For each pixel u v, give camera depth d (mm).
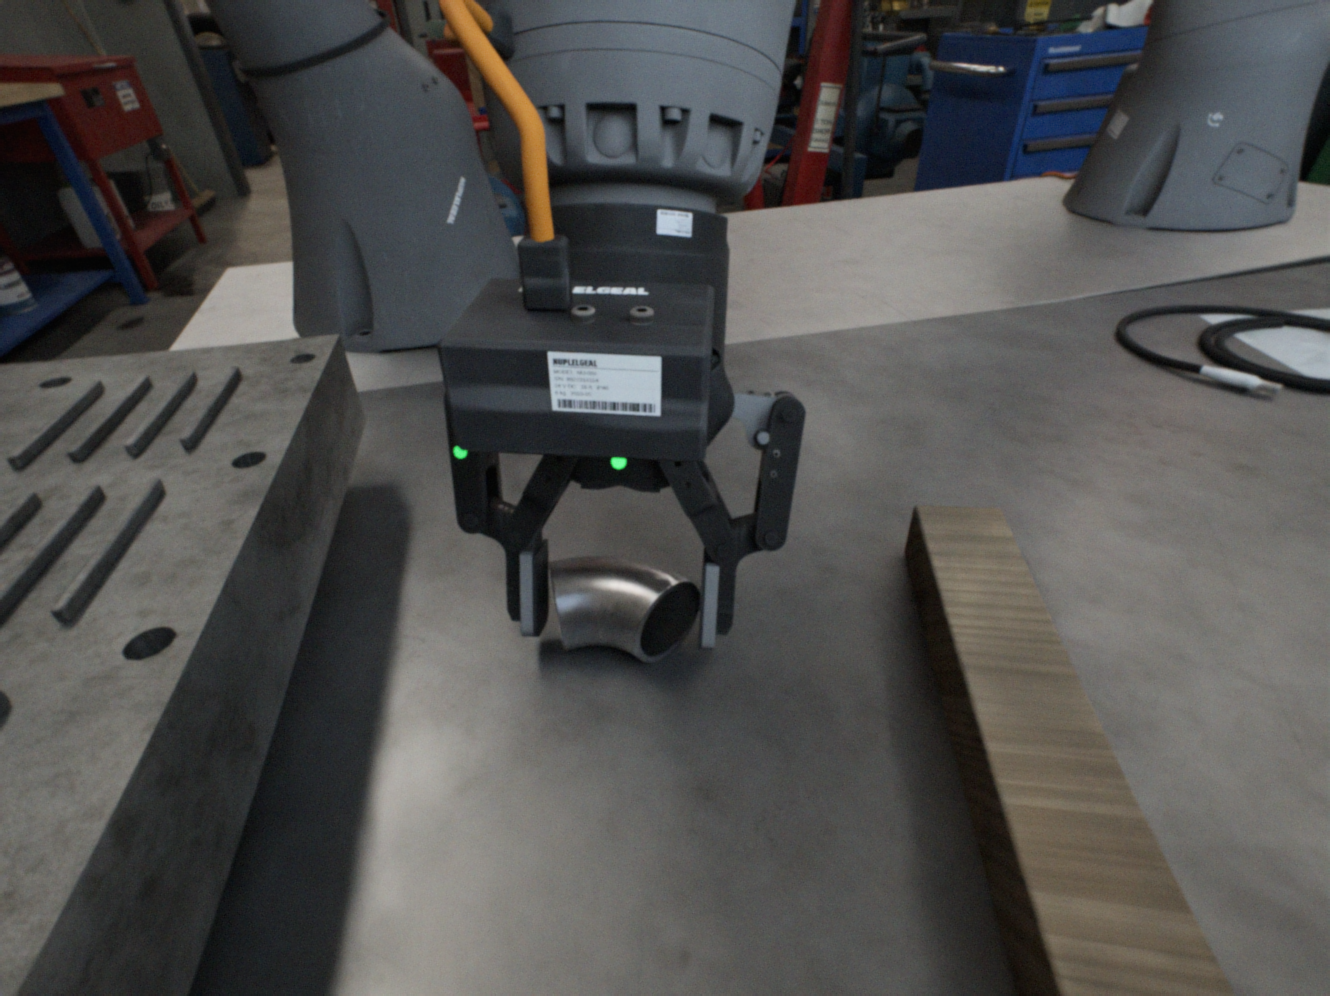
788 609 321
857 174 3017
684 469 262
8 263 2790
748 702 280
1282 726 264
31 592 221
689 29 201
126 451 290
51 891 146
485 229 655
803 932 211
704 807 244
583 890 223
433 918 218
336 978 206
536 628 290
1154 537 353
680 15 198
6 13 3876
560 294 179
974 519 322
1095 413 456
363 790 254
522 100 158
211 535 241
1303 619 306
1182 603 316
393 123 570
